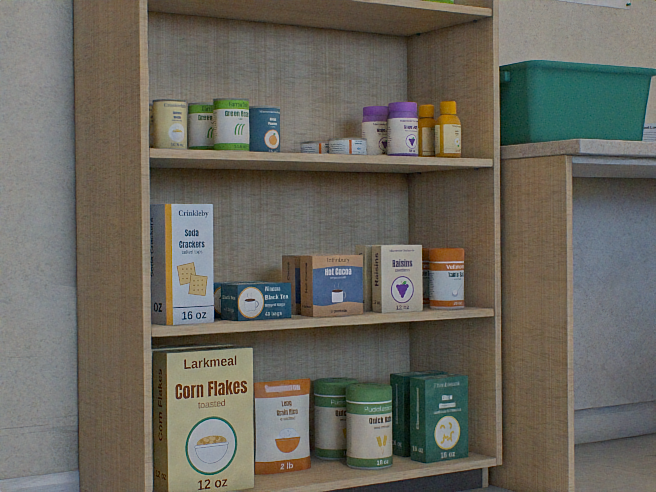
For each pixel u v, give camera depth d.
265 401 2.625
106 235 2.454
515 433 2.786
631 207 3.485
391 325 3.037
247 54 2.809
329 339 2.937
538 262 2.712
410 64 3.047
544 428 2.704
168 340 2.704
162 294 2.389
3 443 2.521
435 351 2.979
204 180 2.750
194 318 2.418
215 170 2.765
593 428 3.430
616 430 3.480
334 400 2.775
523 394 2.761
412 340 3.057
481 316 2.771
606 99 2.860
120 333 2.401
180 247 2.397
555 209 2.664
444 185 2.939
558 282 2.659
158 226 2.398
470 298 2.862
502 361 2.820
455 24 2.885
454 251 2.777
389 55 3.029
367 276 2.728
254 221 2.821
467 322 2.873
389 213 3.032
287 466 2.649
